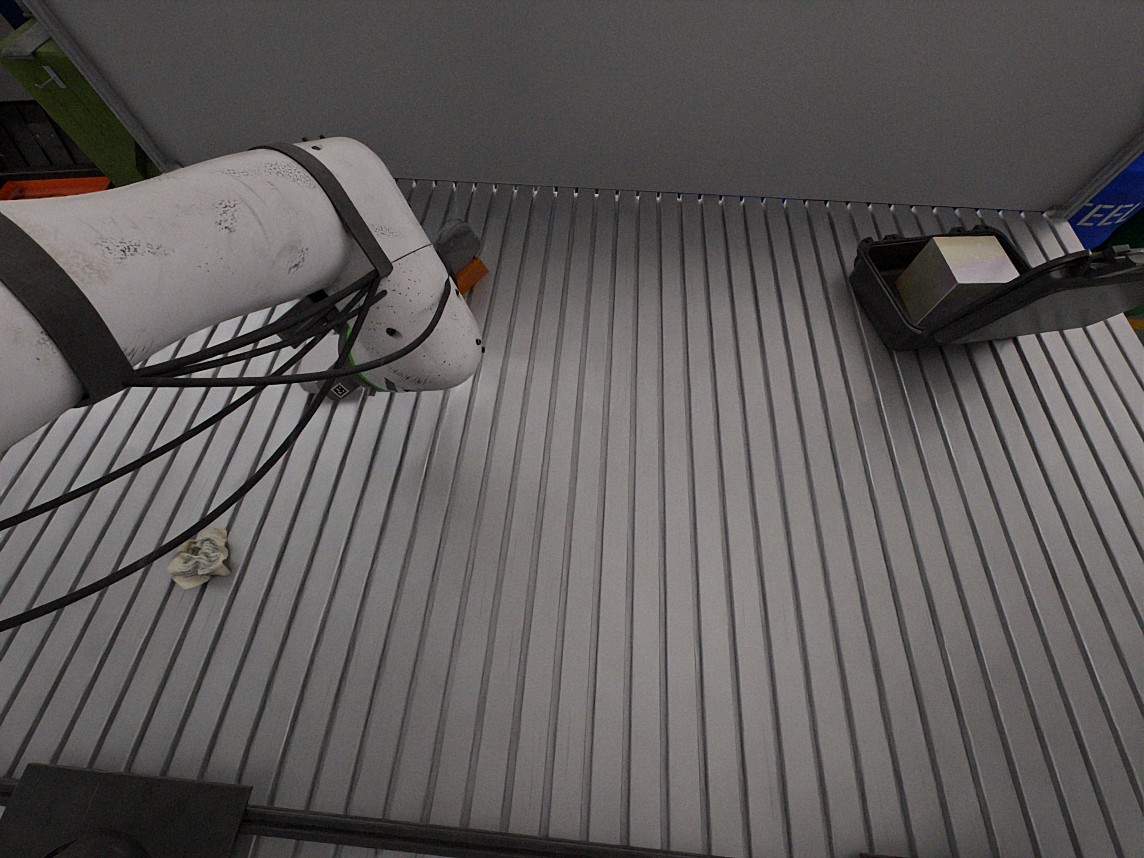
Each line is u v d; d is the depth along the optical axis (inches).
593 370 30.85
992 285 28.93
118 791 19.78
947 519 26.13
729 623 24.12
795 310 33.15
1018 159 34.45
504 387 30.26
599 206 38.33
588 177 38.54
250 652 23.15
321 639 23.84
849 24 28.39
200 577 24.77
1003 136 33.17
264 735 21.55
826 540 25.61
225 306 12.17
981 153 34.30
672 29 29.34
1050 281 21.41
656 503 26.62
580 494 26.88
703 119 33.85
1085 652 23.14
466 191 39.26
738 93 32.18
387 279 15.51
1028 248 35.92
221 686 22.47
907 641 23.43
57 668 22.86
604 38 30.06
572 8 28.84
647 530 25.90
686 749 21.25
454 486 27.64
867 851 19.62
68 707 22.09
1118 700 22.07
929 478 27.40
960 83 30.58
